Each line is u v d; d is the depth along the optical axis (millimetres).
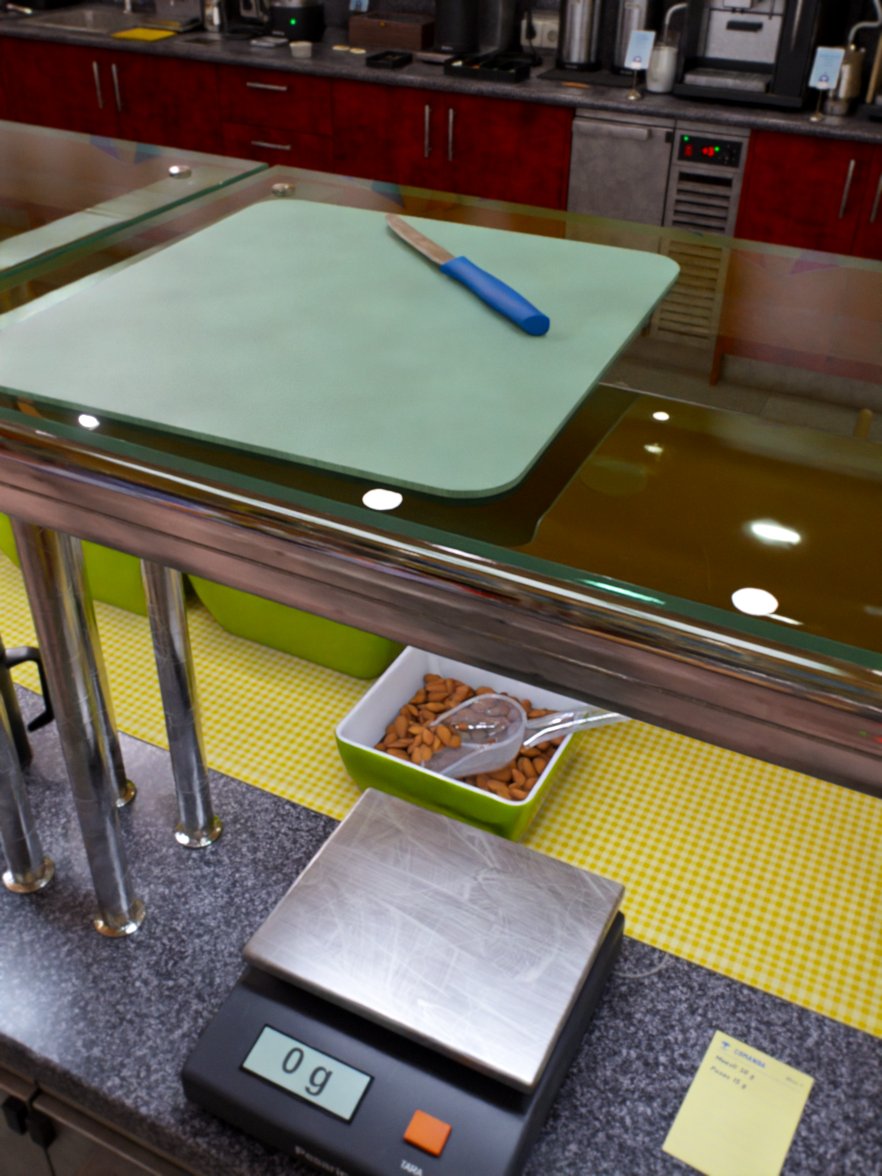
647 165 3709
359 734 1065
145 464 609
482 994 804
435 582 549
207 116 4367
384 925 852
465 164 3987
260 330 650
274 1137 781
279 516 578
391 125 4040
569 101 3669
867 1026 888
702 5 3589
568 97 3668
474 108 3871
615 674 525
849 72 3406
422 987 808
